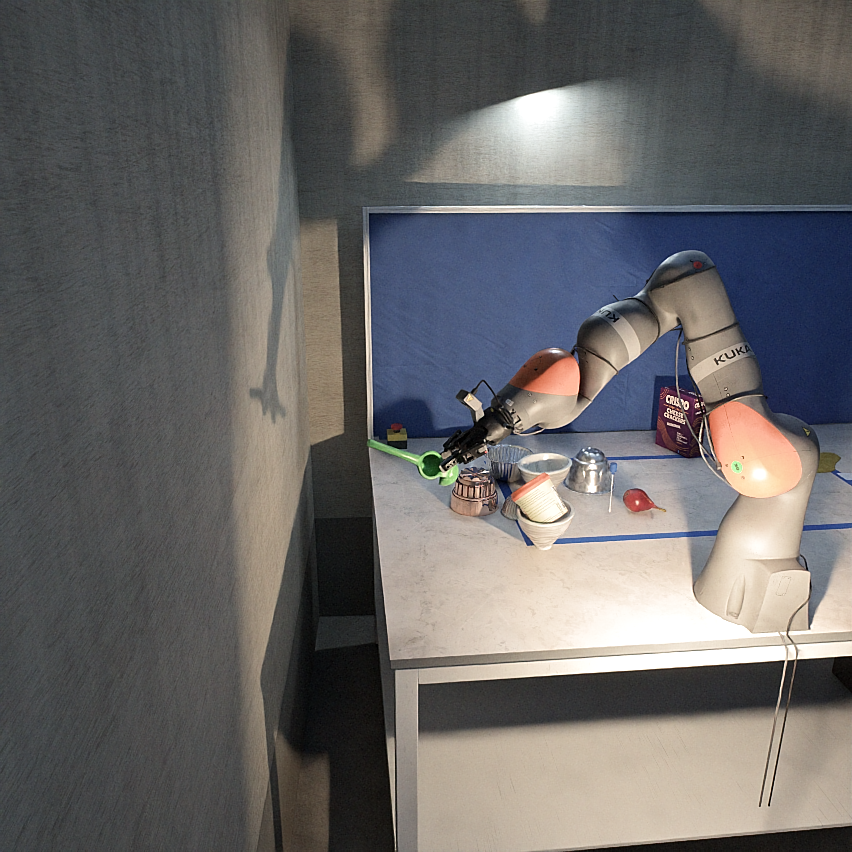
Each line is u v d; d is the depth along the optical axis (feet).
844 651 5.565
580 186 8.924
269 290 6.349
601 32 8.409
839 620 5.595
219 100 4.456
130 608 2.742
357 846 7.047
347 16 8.213
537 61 8.466
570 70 8.515
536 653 5.252
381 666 8.287
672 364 9.273
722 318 5.447
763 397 5.342
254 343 5.545
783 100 8.748
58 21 2.206
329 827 7.246
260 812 5.449
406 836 5.699
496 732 7.337
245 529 5.053
